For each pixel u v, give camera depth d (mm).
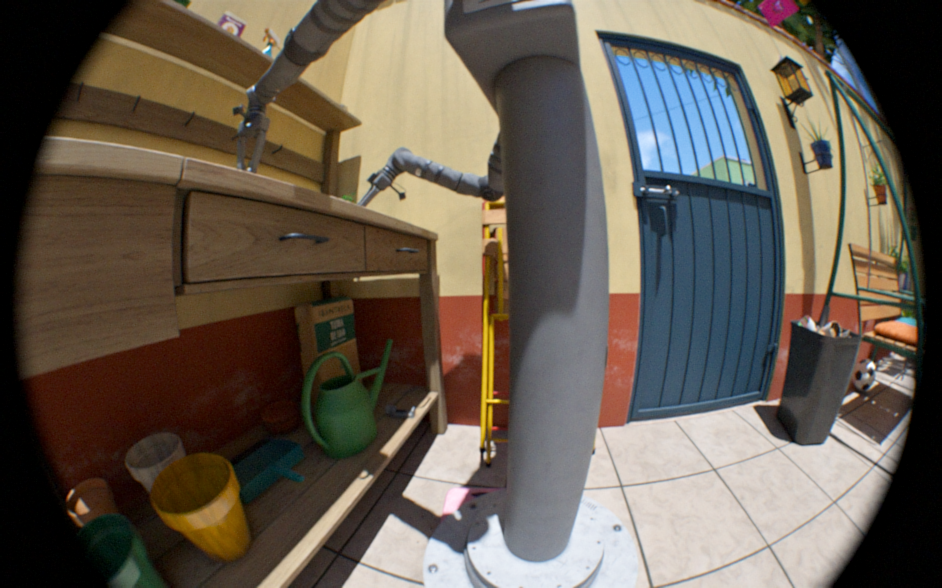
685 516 461
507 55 269
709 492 504
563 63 265
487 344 929
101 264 86
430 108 1039
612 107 862
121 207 100
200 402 524
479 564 381
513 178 325
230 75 451
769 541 206
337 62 1009
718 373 922
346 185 1181
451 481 820
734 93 740
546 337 320
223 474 320
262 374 802
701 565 281
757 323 836
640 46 762
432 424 1125
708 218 858
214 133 490
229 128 541
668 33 674
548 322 317
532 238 315
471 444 1047
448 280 1127
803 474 305
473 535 463
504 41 240
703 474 592
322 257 458
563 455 332
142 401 323
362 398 711
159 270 161
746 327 858
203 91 397
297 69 342
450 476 846
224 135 531
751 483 437
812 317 672
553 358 319
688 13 577
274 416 729
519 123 300
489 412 900
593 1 736
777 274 757
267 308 849
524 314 339
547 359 323
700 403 949
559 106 273
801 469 331
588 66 846
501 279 944
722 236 849
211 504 212
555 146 283
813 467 291
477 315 1117
